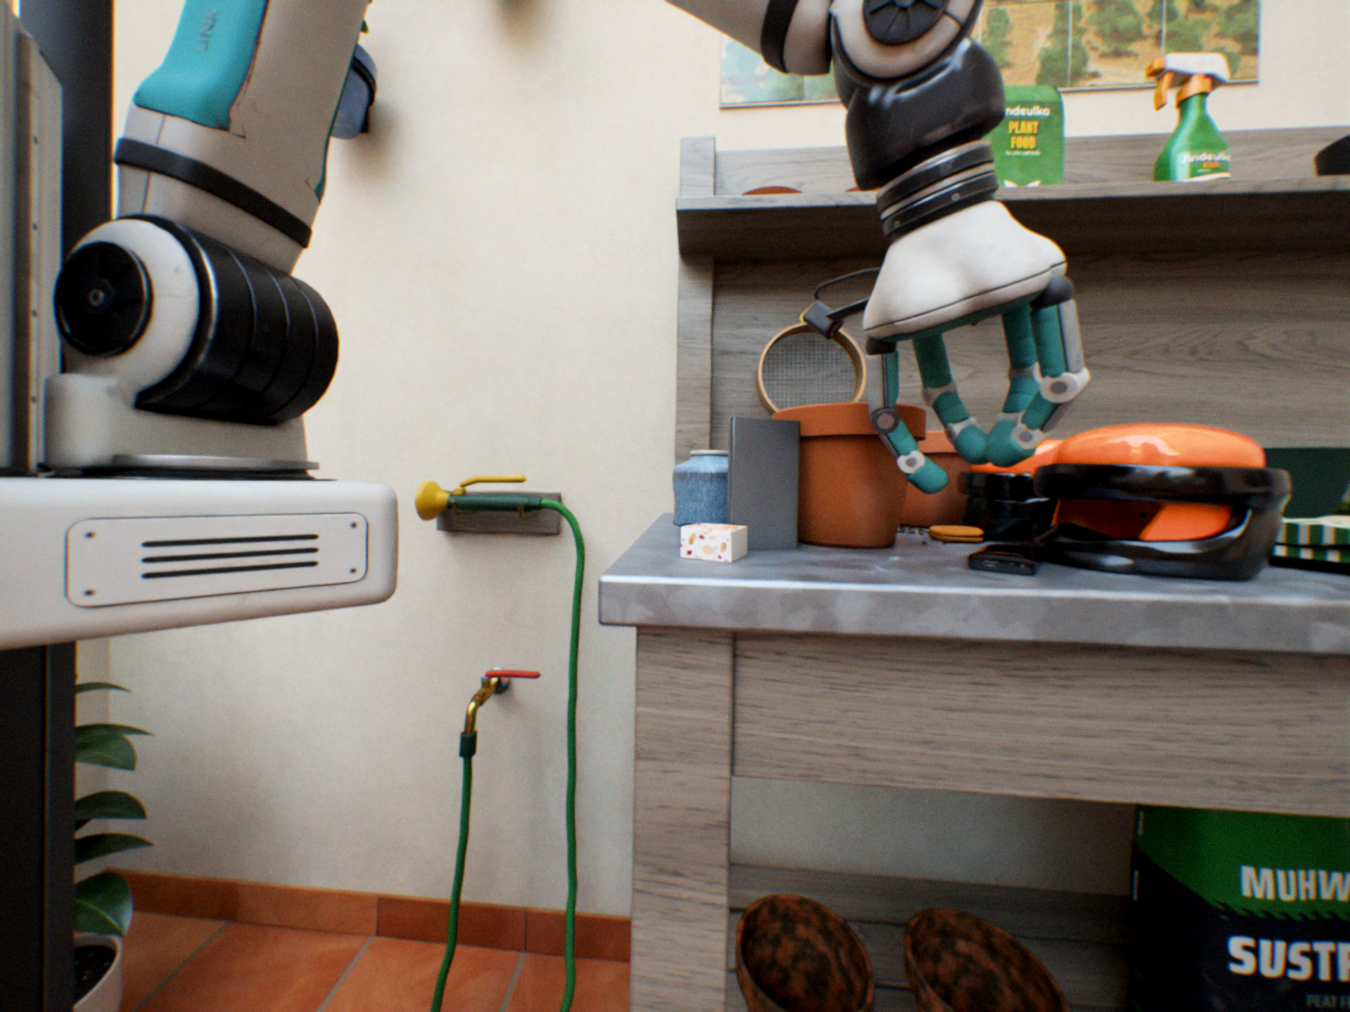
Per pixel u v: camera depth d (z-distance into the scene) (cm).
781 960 61.3
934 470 32.2
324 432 94.5
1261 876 50.4
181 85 28.6
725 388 83.5
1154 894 57.0
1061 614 24.9
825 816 86.8
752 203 66.4
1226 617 24.2
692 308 80.1
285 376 33.4
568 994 73.2
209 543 25.3
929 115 24.6
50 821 35.5
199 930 94.1
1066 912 76.7
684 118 88.2
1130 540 29.9
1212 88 68.9
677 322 80.5
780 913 62.7
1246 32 79.6
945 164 25.1
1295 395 75.9
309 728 95.1
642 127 88.8
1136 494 29.6
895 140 25.5
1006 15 82.7
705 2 27.8
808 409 38.8
